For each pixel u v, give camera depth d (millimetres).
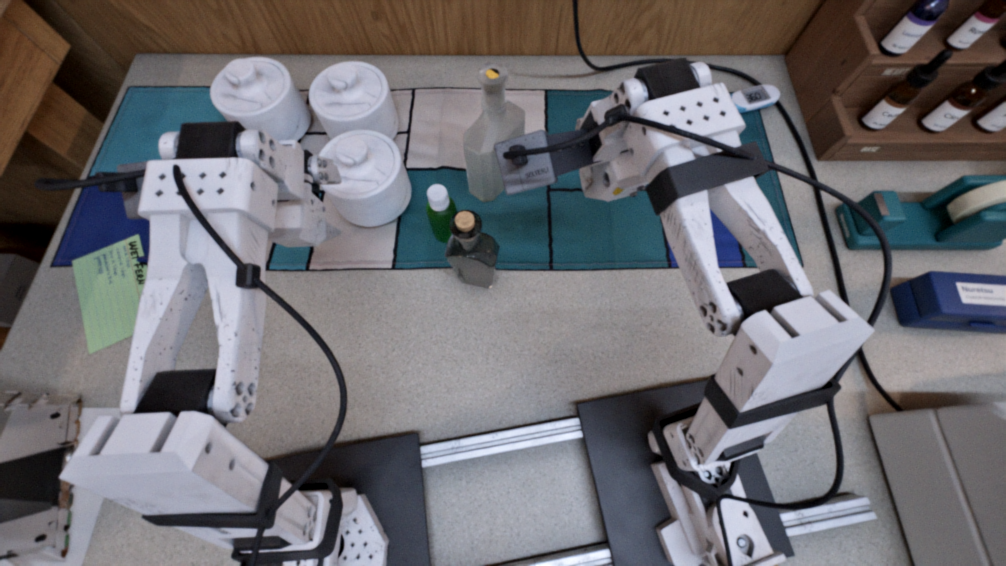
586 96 606
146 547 400
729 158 229
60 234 524
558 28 601
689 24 596
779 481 420
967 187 472
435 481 420
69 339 474
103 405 448
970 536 342
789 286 217
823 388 240
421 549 376
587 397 450
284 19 591
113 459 171
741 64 629
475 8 575
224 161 217
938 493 367
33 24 551
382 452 405
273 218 240
